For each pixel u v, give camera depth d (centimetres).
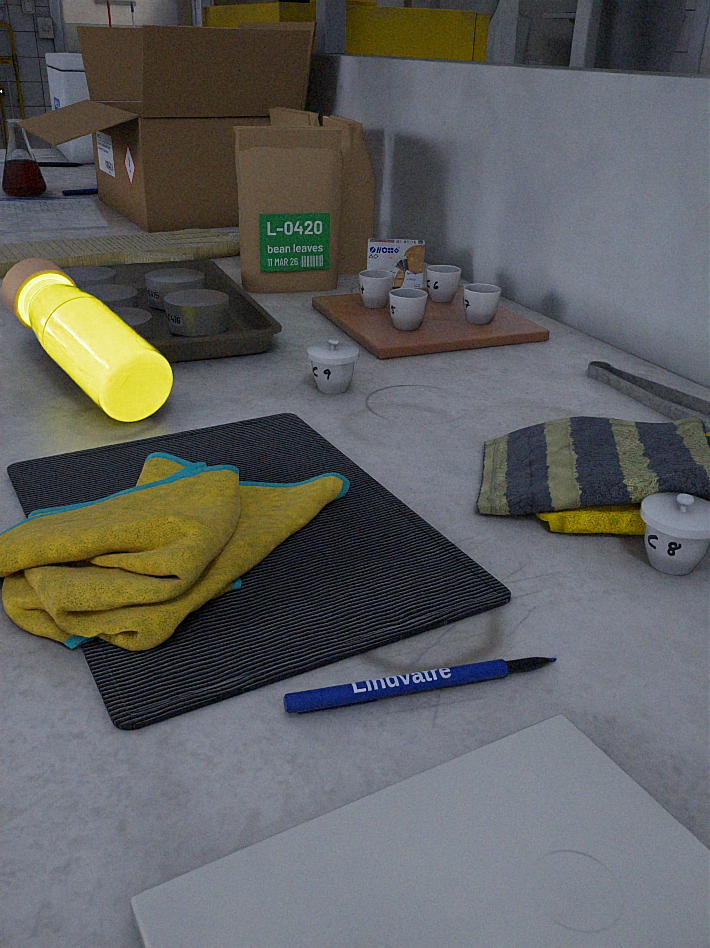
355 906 30.0
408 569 50.7
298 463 63.0
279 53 131.4
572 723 38.4
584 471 56.6
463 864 31.7
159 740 38.4
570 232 94.5
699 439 59.6
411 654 44.2
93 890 31.7
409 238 127.2
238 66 129.9
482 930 29.3
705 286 78.9
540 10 391.5
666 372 83.8
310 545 52.8
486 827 33.2
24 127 143.8
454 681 41.6
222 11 216.6
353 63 134.1
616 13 117.9
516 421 72.0
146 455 63.5
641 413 74.2
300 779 36.6
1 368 80.1
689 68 348.0
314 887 30.6
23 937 30.0
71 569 46.8
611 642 45.6
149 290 97.3
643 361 86.6
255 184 100.4
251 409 72.9
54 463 62.0
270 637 44.6
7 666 42.7
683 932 29.5
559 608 48.2
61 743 38.1
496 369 83.4
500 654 44.4
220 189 139.0
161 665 42.4
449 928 29.4
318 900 30.2
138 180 135.3
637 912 30.1
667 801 36.1
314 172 101.9
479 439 68.5
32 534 48.0
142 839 33.7
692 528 49.0
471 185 110.3
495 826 33.2
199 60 126.8
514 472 59.4
